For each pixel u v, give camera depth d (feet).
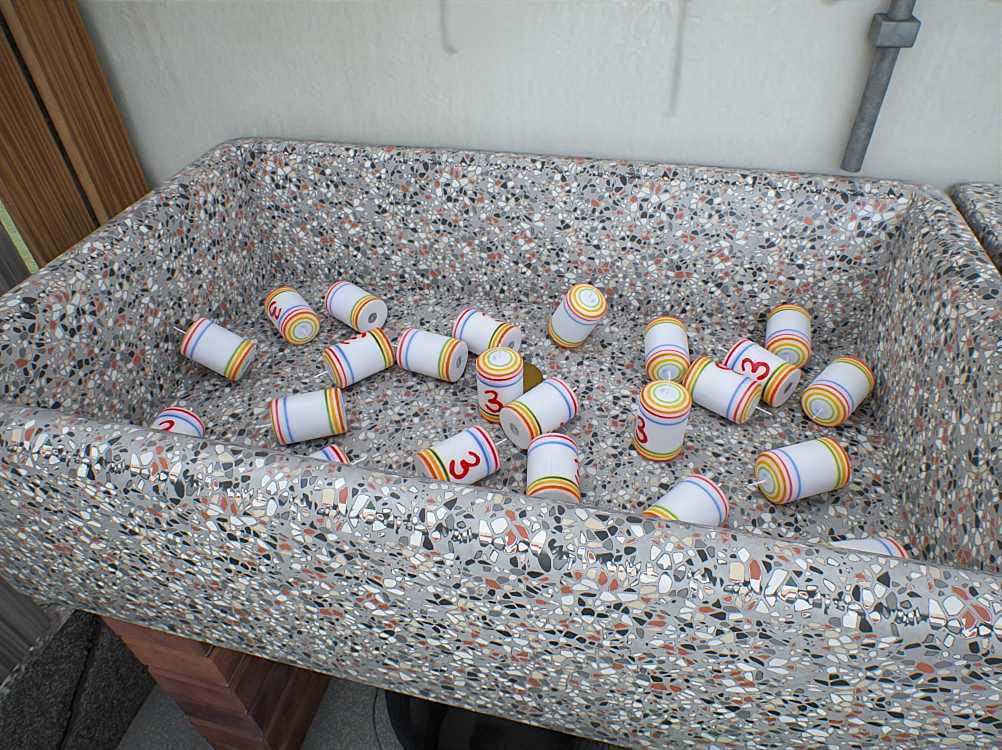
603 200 2.490
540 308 2.867
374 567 1.345
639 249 2.585
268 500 1.318
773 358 2.301
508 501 1.260
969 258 1.867
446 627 1.439
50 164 2.566
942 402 1.805
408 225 2.780
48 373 1.966
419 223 2.760
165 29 2.666
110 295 2.165
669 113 2.396
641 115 2.425
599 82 2.387
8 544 1.783
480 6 2.320
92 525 1.562
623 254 2.617
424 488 1.293
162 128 2.981
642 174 2.420
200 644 2.332
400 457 2.226
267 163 2.754
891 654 1.106
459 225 2.719
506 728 3.330
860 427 2.247
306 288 3.066
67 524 1.596
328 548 1.342
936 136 2.218
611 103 2.425
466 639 1.453
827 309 2.545
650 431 2.089
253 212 2.905
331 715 3.423
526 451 2.226
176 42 2.692
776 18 2.117
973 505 1.578
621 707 1.486
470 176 2.563
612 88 2.389
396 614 1.458
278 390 2.515
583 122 2.496
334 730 3.364
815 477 1.926
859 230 2.316
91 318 2.100
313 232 2.928
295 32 2.544
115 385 2.236
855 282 2.445
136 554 1.605
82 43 2.635
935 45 2.053
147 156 3.103
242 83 2.739
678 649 1.262
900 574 1.102
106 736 3.249
